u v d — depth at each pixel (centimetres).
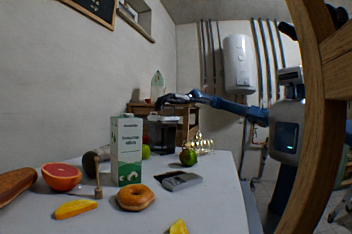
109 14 89.3
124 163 39.3
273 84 171.4
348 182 58.1
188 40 231.2
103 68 90.3
